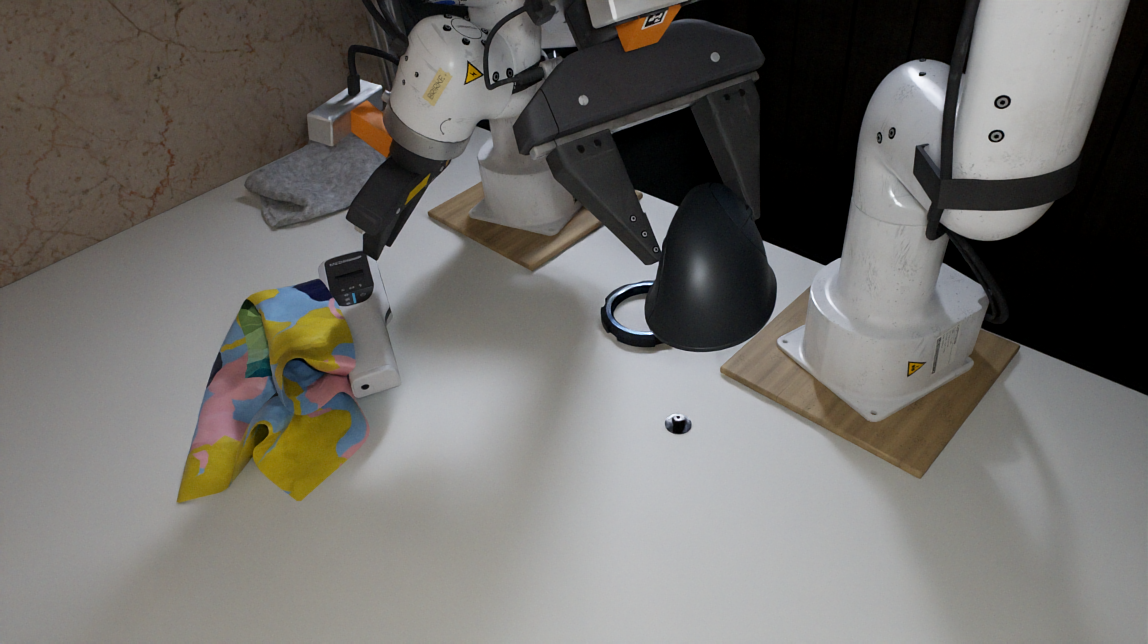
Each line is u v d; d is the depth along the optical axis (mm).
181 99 1049
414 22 655
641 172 2060
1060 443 644
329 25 1156
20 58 901
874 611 550
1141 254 1682
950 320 649
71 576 638
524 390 753
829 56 1974
